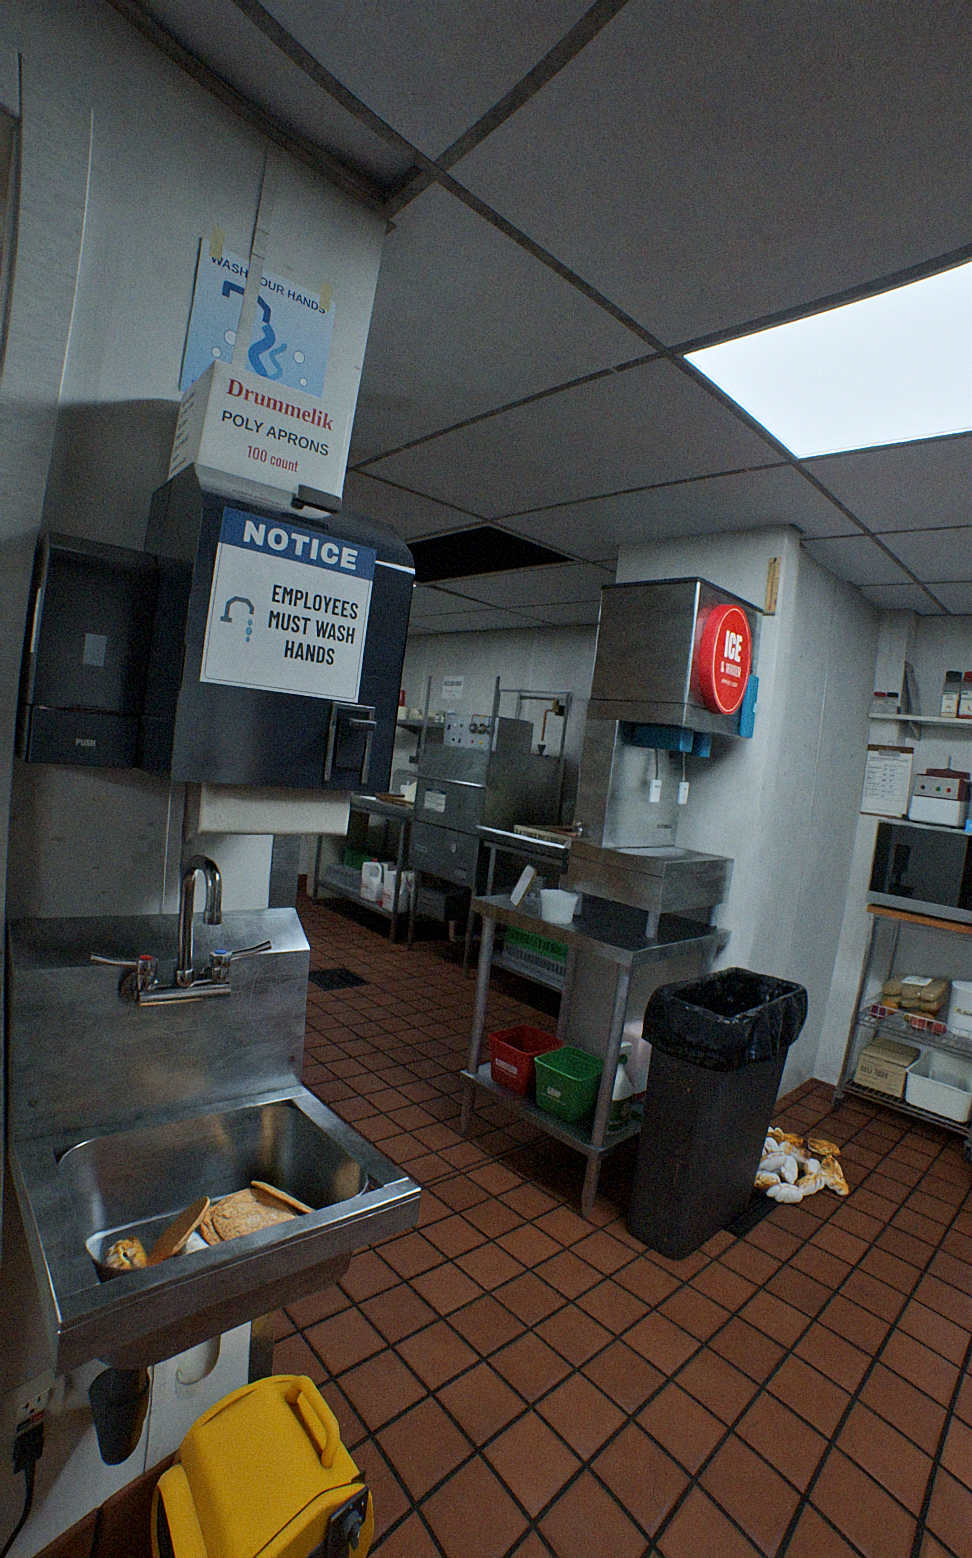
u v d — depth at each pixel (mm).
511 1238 1876
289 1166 973
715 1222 1936
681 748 2104
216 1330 688
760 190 893
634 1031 2316
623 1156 2389
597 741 2212
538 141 864
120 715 812
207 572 720
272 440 830
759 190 893
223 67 832
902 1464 1283
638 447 1837
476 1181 2149
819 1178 2207
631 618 2139
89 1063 829
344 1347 1412
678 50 729
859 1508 1198
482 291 1218
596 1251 1850
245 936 995
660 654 2058
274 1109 982
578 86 782
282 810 835
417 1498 1121
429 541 3051
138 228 804
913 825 2640
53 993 794
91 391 798
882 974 3134
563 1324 1558
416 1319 1524
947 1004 2908
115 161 779
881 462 1675
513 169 917
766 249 1006
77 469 802
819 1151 2453
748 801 2310
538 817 4473
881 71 727
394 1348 1430
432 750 4513
